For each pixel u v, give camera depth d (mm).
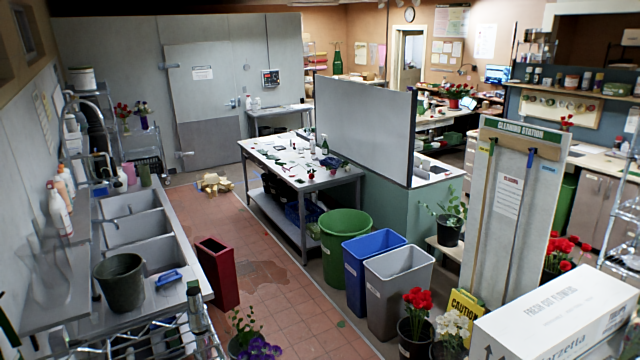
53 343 1538
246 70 6625
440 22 7893
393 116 3442
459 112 6776
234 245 4416
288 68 7001
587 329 1989
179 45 5931
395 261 3128
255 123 6568
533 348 1836
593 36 6120
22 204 1633
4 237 1312
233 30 6337
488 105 6810
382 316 2909
